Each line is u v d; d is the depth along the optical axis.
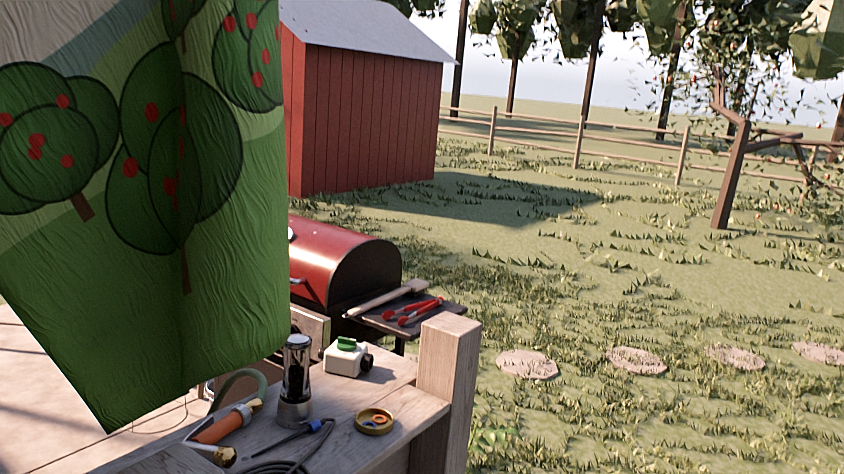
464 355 1.124
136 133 0.666
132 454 0.903
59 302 0.658
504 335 4.398
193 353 0.634
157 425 2.673
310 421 1.020
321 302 1.917
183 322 0.645
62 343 0.671
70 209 0.641
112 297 0.701
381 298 1.967
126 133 0.661
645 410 3.501
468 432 1.218
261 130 0.600
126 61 0.637
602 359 4.094
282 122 0.635
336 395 1.119
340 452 0.950
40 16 0.578
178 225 0.663
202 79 0.574
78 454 2.434
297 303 1.985
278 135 0.624
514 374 3.782
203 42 0.569
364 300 2.008
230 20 0.565
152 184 0.687
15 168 0.603
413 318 1.890
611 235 7.886
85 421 2.657
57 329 0.664
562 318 4.773
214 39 0.567
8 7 0.565
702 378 3.891
